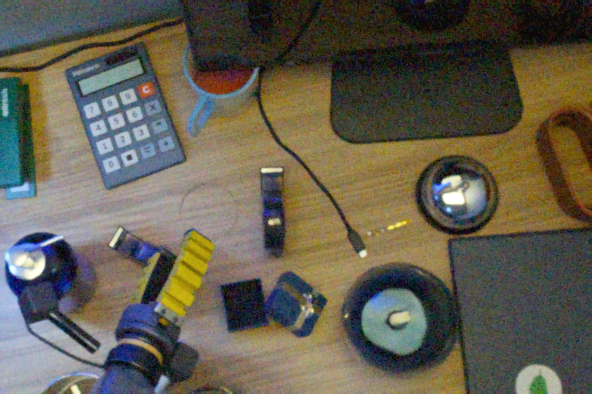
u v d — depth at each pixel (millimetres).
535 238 1093
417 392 1090
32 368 1138
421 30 1006
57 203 1179
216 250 1147
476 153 1143
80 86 1188
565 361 1061
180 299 824
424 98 1151
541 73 1156
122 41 1211
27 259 949
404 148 1152
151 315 818
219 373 1116
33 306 789
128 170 1167
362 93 1160
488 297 1083
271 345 1117
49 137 1198
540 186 1127
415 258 1123
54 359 1138
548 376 1059
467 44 1043
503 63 1151
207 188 1165
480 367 1068
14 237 1175
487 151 1142
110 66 1189
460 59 1157
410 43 1035
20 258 936
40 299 794
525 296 1080
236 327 1111
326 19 975
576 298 1074
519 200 1126
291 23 980
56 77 1215
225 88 1183
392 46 1040
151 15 1258
